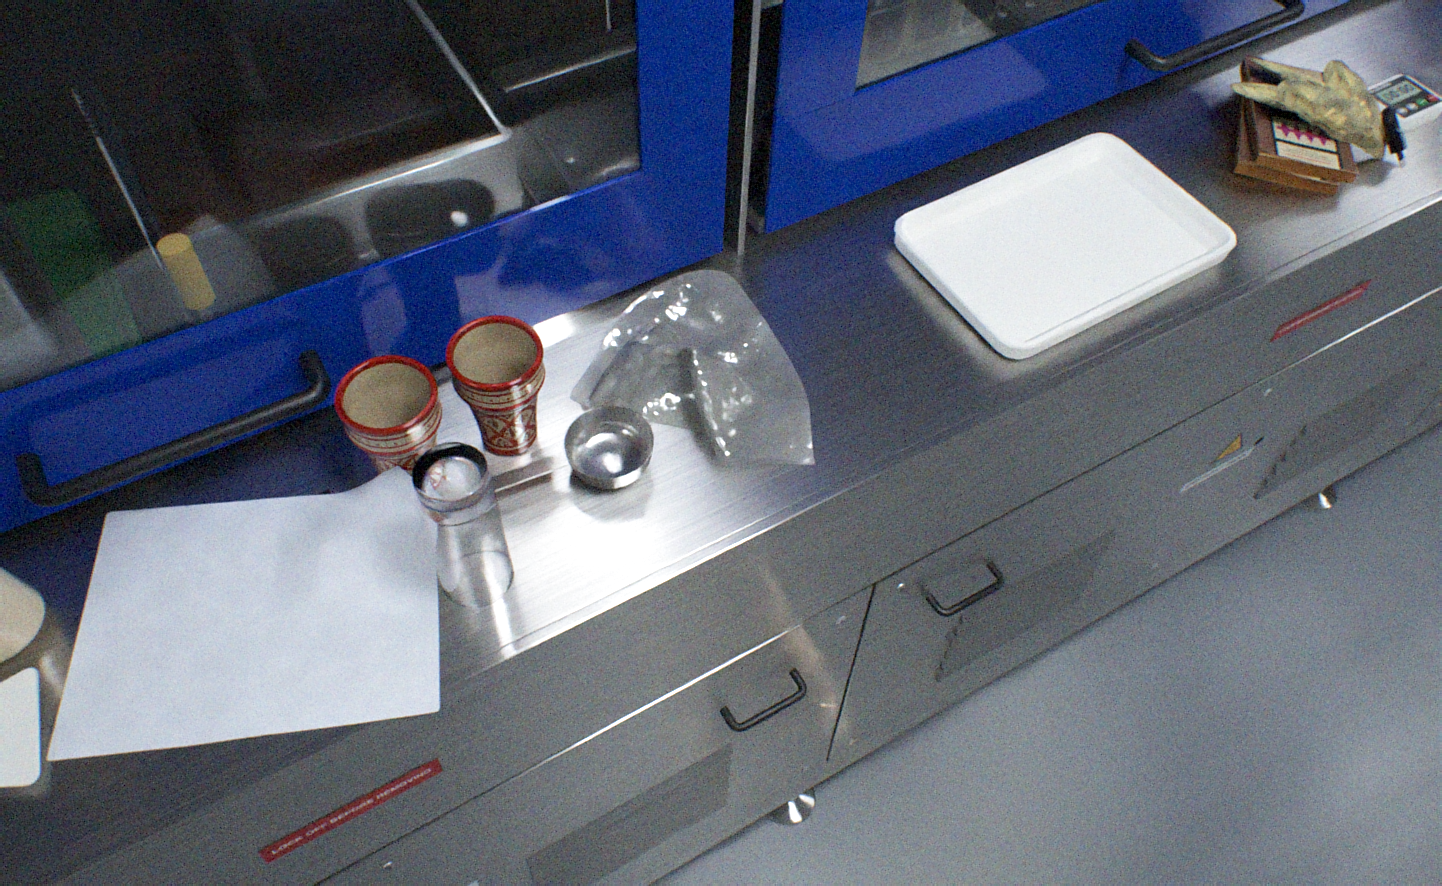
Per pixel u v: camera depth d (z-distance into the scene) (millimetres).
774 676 1277
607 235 1078
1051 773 1936
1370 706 2030
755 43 1012
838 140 1155
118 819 843
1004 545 1369
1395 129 1302
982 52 1176
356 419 964
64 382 886
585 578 972
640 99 982
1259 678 2054
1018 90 1254
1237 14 1374
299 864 990
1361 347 1545
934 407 1095
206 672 909
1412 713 2025
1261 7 1391
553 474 1035
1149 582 1962
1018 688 2026
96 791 854
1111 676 2046
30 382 878
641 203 1071
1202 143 1343
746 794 1540
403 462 961
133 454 971
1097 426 1247
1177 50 1362
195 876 910
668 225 1112
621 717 1132
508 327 995
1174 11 1302
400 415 1002
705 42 974
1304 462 1815
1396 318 1533
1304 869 1858
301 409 957
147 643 925
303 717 889
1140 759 1956
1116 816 1897
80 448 938
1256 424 1550
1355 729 2003
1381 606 2150
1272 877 1848
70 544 977
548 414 1075
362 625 936
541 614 950
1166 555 1806
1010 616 1589
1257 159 1282
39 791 854
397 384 980
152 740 877
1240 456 1619
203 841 878
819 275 1196
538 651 943
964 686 1817
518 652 929
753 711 1322
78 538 981
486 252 1014
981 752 1954
